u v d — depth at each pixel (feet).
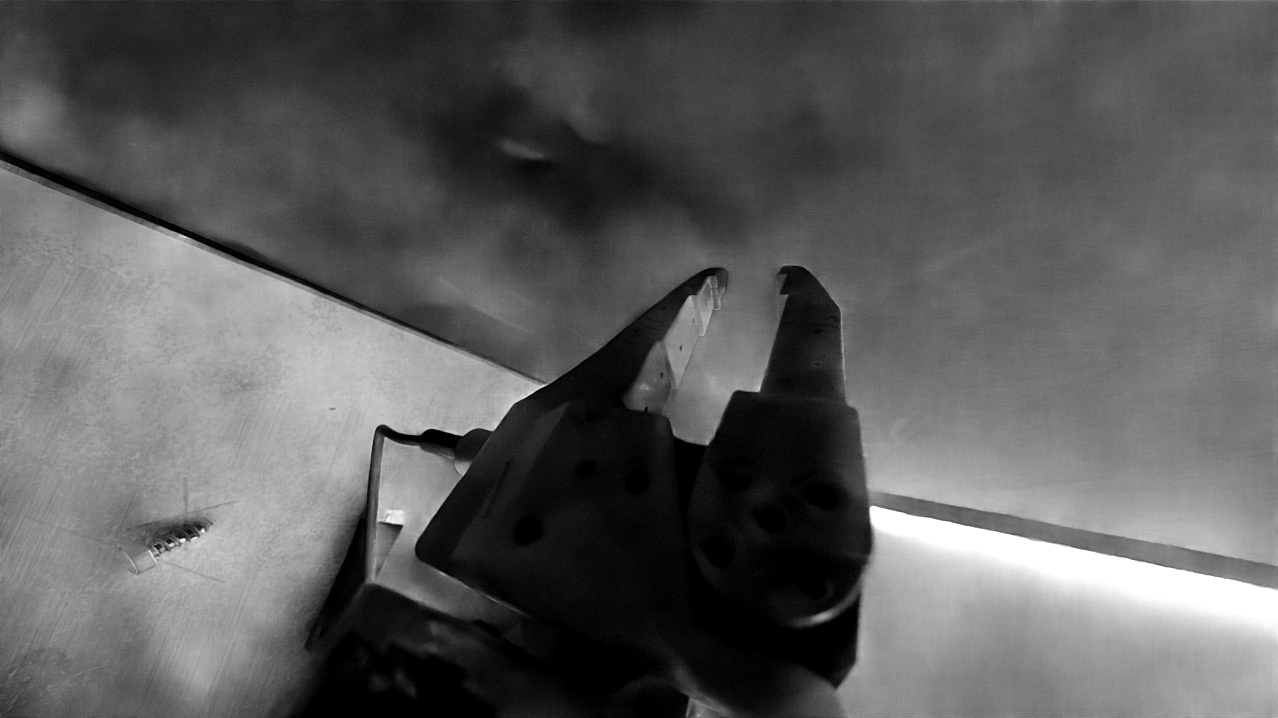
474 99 0.268
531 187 0.348
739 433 0.182
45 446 0.552
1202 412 0.516
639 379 0.289
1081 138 0.211
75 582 0.583
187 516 0.677
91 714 0.607
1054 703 2.985
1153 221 0.251
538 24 0.211
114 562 0.613
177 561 0.671
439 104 0.279
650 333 0.321
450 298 0.703
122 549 0.600
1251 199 0.224
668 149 0.276
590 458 0.190
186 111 0.345
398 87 0.272
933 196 0.268
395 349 0.957
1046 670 3.048
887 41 0.186
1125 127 0.201
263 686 0.790
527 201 0.370
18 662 0.548
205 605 0.706
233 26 0.252
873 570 3.676
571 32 0.212
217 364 0.693
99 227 0.574
